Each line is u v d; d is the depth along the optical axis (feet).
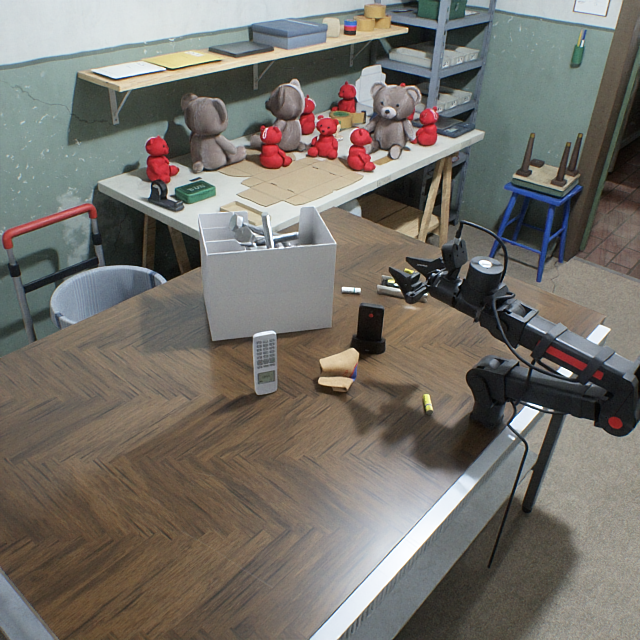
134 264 8.519
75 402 4.283
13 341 7.553
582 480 7.251
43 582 3.179
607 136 10.430
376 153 8.670
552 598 6.005
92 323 5.044
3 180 6.685
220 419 4.210
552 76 10.422
